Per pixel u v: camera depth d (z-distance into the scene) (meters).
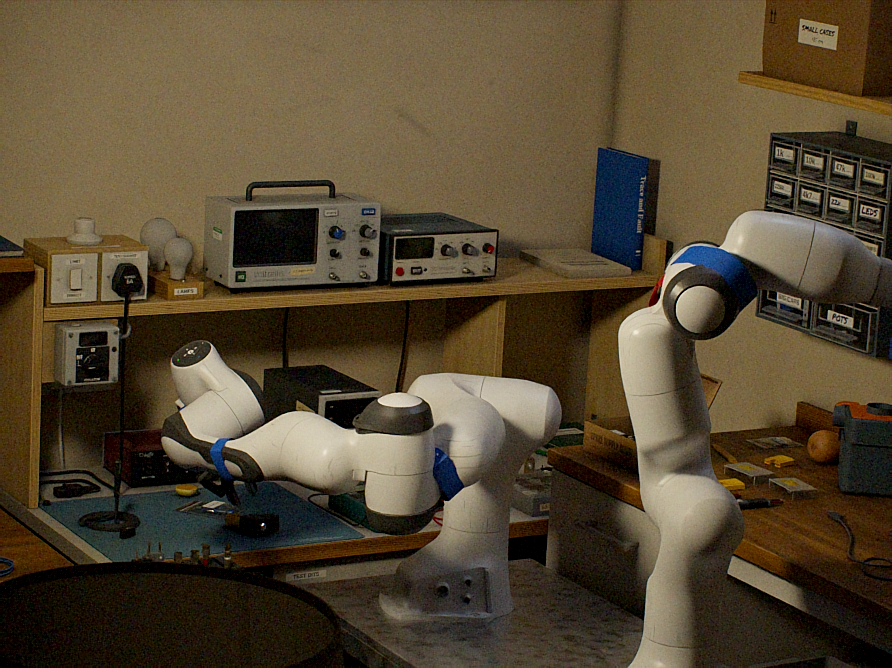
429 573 4.258
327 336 5.134
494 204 5.264
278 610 1.918
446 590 4.261
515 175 5.274
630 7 5.289
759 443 4.704
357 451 3.950
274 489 4.811
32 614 1.906
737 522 3.652
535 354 5.389
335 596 4.341
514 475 4.264
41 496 4.661
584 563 4.525
